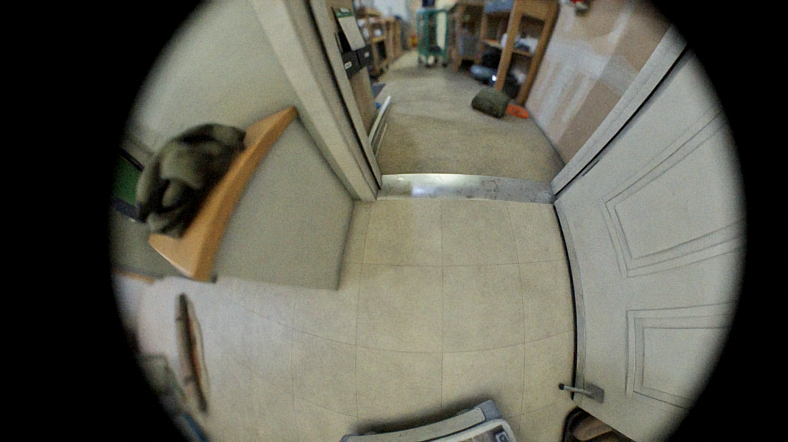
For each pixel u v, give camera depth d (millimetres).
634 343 165
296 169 305
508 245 562
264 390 293
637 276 212
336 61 218
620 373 165
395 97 1121
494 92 820
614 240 302
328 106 263
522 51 684
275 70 155
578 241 464
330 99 257
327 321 455
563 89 602
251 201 192
